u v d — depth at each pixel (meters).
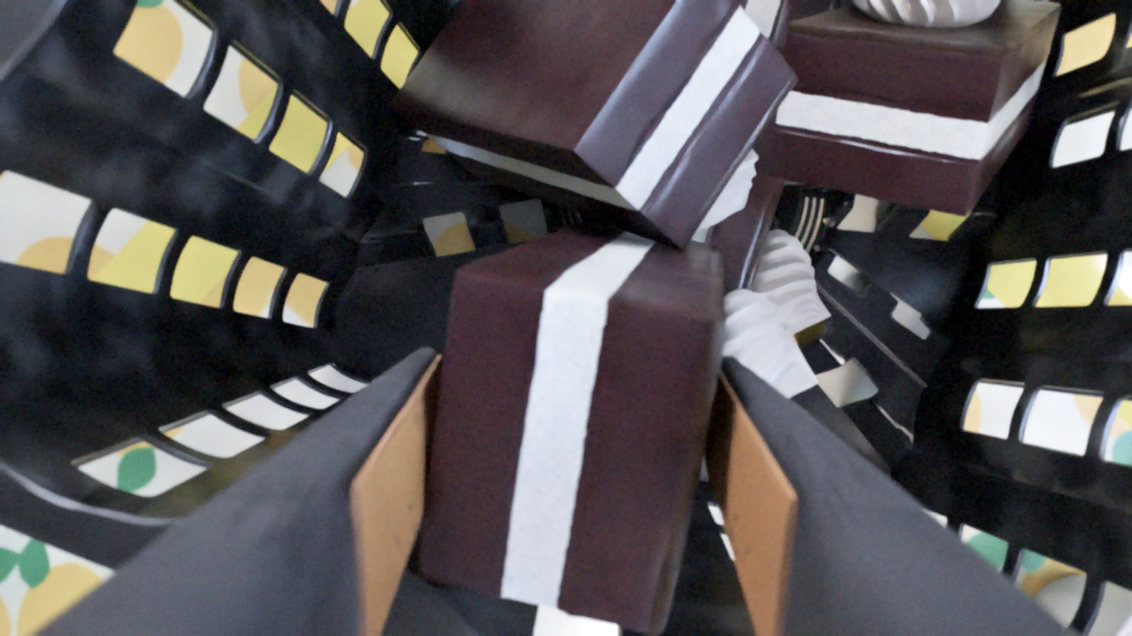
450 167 0.303
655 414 0.126
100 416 0.173
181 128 0.188
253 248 0.246
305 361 0.284
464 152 0.269
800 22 0.212
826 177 0.222
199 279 0.319
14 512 0.136
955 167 0.203
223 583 0.071
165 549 0.076
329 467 0.098
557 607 0.135
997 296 0.318
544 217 0.303
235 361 0.241
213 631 0.066
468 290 0.127
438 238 0.320
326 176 0.321
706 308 0.128
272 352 0.266
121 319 0.197
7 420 0.151
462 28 0.267
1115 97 0.256
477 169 0.283
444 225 0.320
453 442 0.132
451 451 0.132
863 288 0.318
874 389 0.316
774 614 0.099
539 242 0.178
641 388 0.125
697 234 0.248
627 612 0.132
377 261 0.315
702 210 0.203
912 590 0.073
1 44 0.141
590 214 0.233
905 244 0.317
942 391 0.286
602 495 0.129
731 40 0.194
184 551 0.076
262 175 0.226
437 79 0.258
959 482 0.270
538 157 0.206
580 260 0.162
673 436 0.125
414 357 0.147
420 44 0.305
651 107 0.187
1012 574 0.238
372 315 0.316
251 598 0.072
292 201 0.247
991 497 0.253
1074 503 0.218
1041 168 0.279
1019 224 0.289
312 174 0.247
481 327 0.128
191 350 0.222
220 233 0.228
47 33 0.142
